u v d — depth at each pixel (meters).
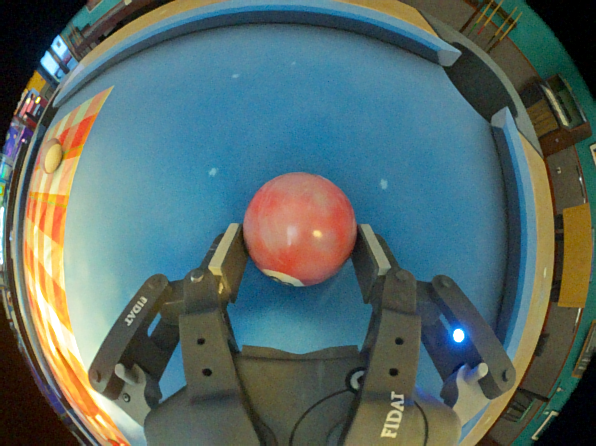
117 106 0.131
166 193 0.129
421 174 0.148
